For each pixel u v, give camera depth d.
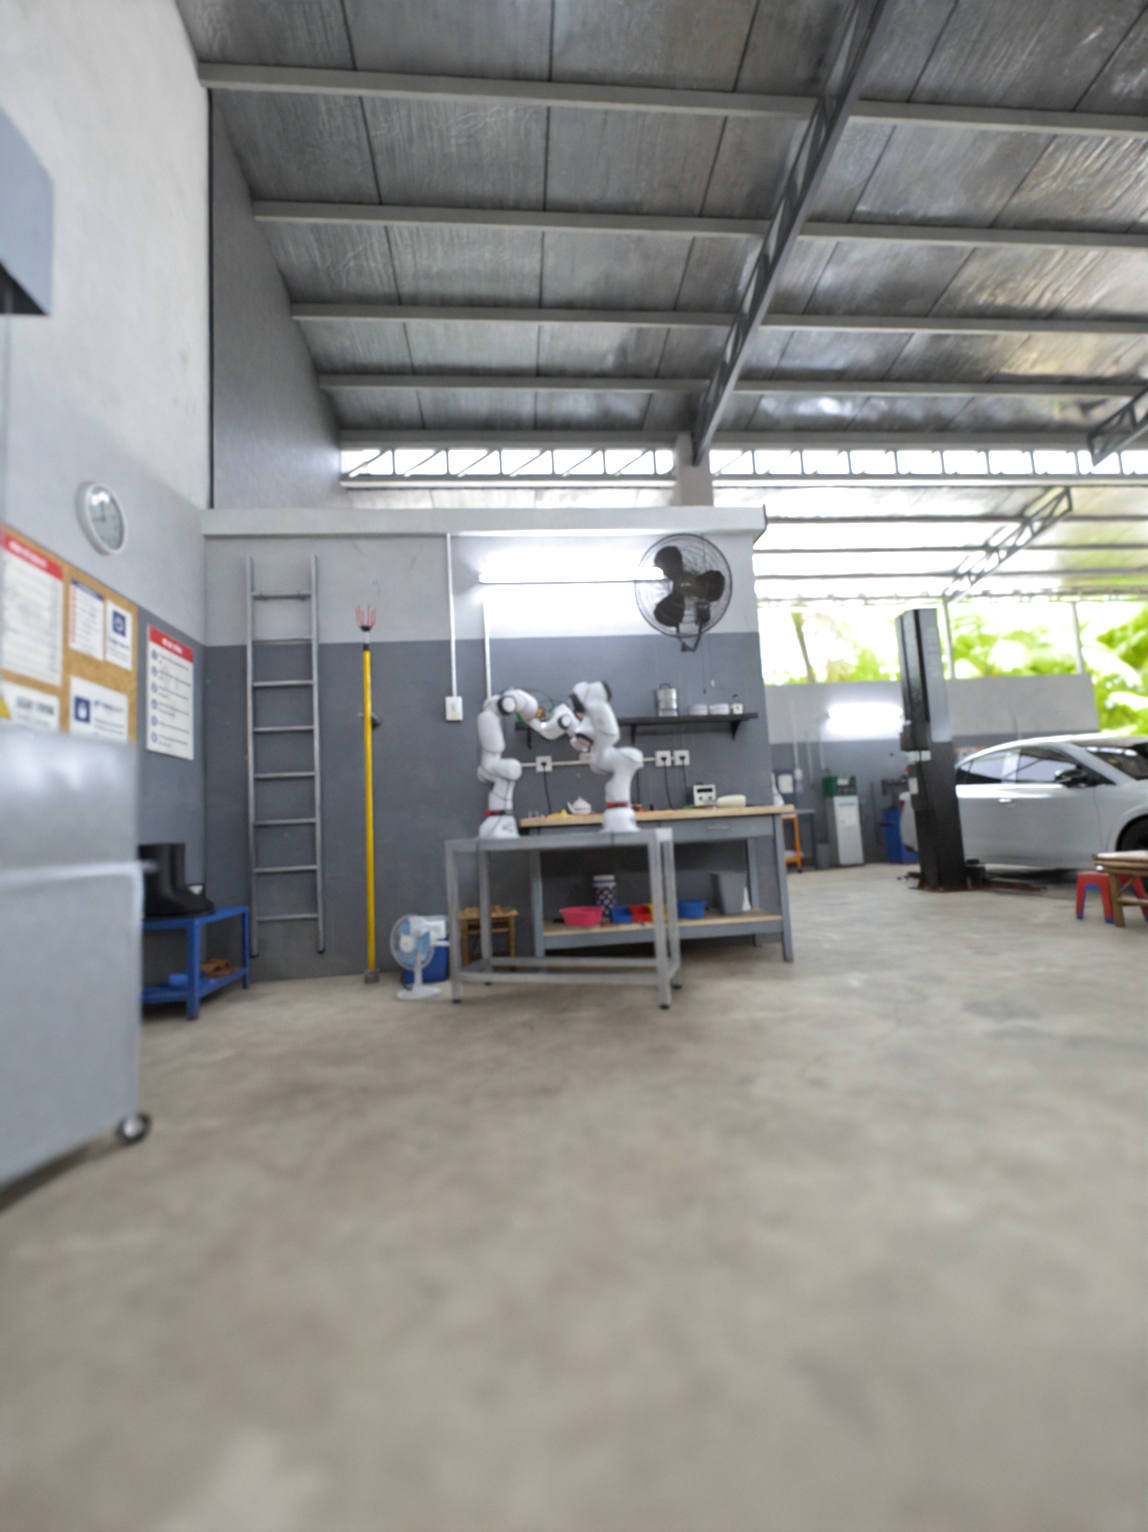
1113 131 4.858
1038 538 9.969
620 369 6.956
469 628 4.117
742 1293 1.067
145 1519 0.757
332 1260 1.210
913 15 4.231
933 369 7.239
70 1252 1.280
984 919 4.540
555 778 4.075
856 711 10.708
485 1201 1.377
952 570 10.726
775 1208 1.295
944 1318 0.990
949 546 10.013
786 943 3.549
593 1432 0.835
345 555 4.088
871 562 10.307
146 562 3.332
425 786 3.995
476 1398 0.895
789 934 3.556
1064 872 7.375
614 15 4.137
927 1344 0.944
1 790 1.459
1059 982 2.826
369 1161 1.578
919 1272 1.092
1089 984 2.769
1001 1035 2.208
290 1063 2.326
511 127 4.704
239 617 3.990
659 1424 0.841
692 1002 2.833
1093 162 5.195
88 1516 0.764
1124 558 10.737
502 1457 0.808
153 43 3.655
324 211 5.113
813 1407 0.853
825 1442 0.804
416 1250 1.226
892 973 3.150
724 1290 1.076
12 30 2.544
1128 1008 2.420
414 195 5.114
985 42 4.394
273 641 3.995
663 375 7.076
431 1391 0.911
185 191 3.965
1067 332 6.680
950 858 6.262
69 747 1.632
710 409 7.219
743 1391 0.883
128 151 3.343
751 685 4.255
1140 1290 1.025
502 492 8.098
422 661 4.068
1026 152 5.091
